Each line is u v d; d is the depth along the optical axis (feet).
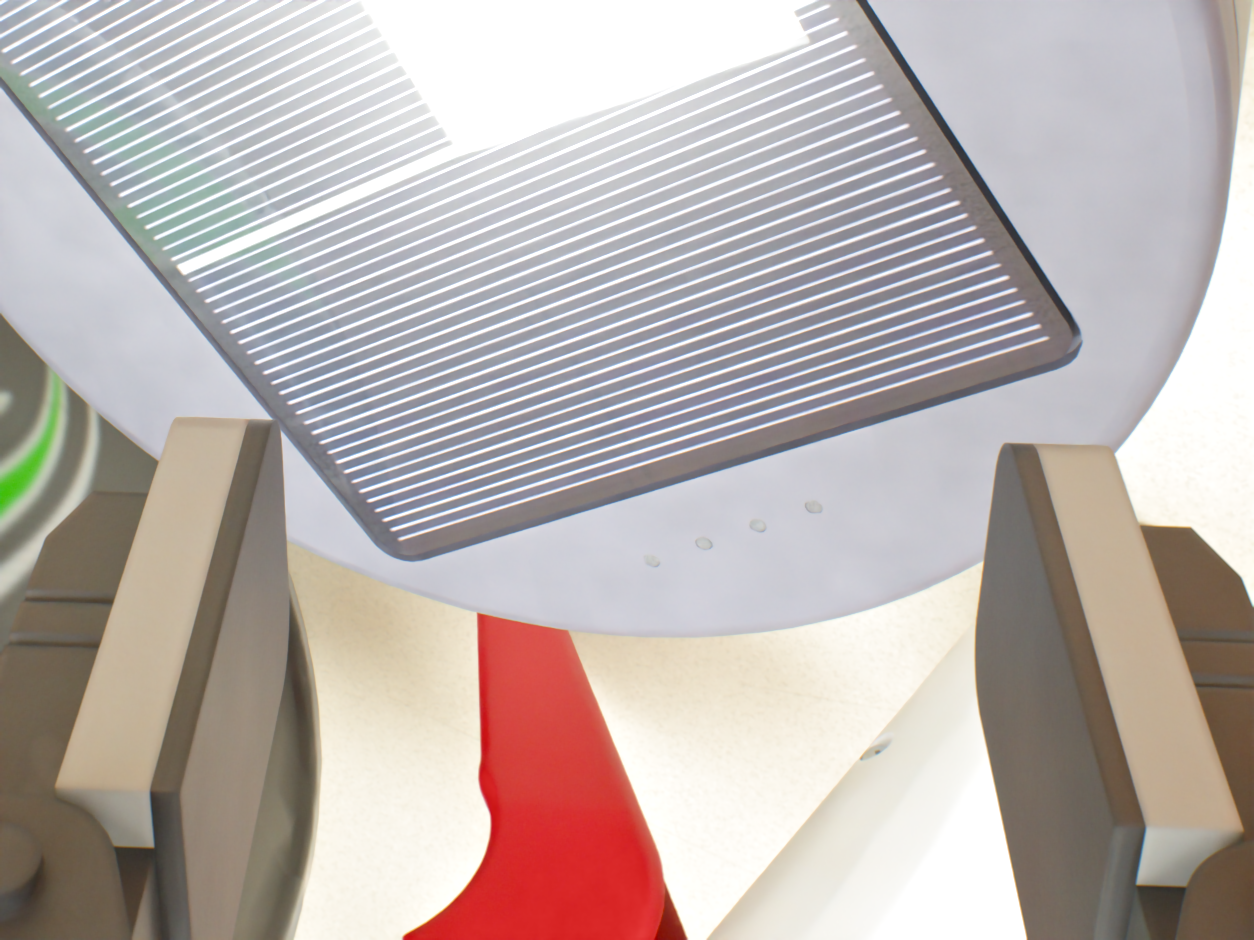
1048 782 0.426
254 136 0.770
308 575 1.344
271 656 0.486
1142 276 0.681
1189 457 1.076
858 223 0.706
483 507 0.837
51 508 1.102
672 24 0.687
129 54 0.768
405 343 0.802
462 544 0.856
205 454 0.465
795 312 0.735
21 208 0.828
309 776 1.274
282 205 0.784
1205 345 1.036
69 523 0.465
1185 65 0.637
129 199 0.807
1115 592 0.427
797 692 1.260
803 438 0.770
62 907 0.350
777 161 0.703
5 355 1.144
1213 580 0.452
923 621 1.196
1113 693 0.402
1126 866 0.376
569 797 1.055
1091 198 0.672
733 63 0.687
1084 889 0.393
